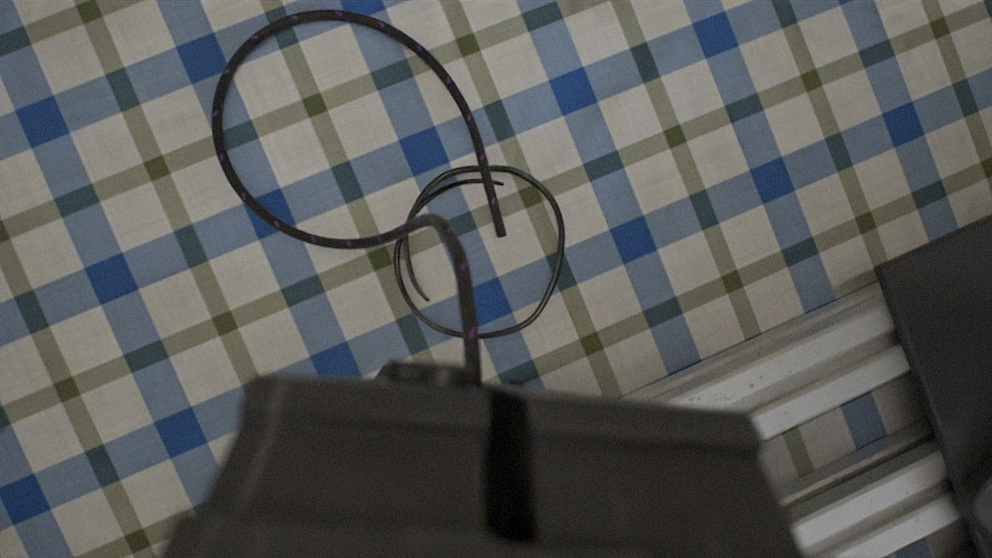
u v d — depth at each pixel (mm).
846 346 245
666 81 267
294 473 59
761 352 250
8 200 244
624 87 266
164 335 251
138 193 249
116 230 248
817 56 274
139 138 248
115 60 247
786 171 273
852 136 276
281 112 253
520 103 262
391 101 257
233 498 56
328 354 257
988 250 244
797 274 275
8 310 245
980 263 244
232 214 252
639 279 268
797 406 244
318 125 255
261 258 254
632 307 268
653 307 269
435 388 69
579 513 59
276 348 255
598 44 264
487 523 106
